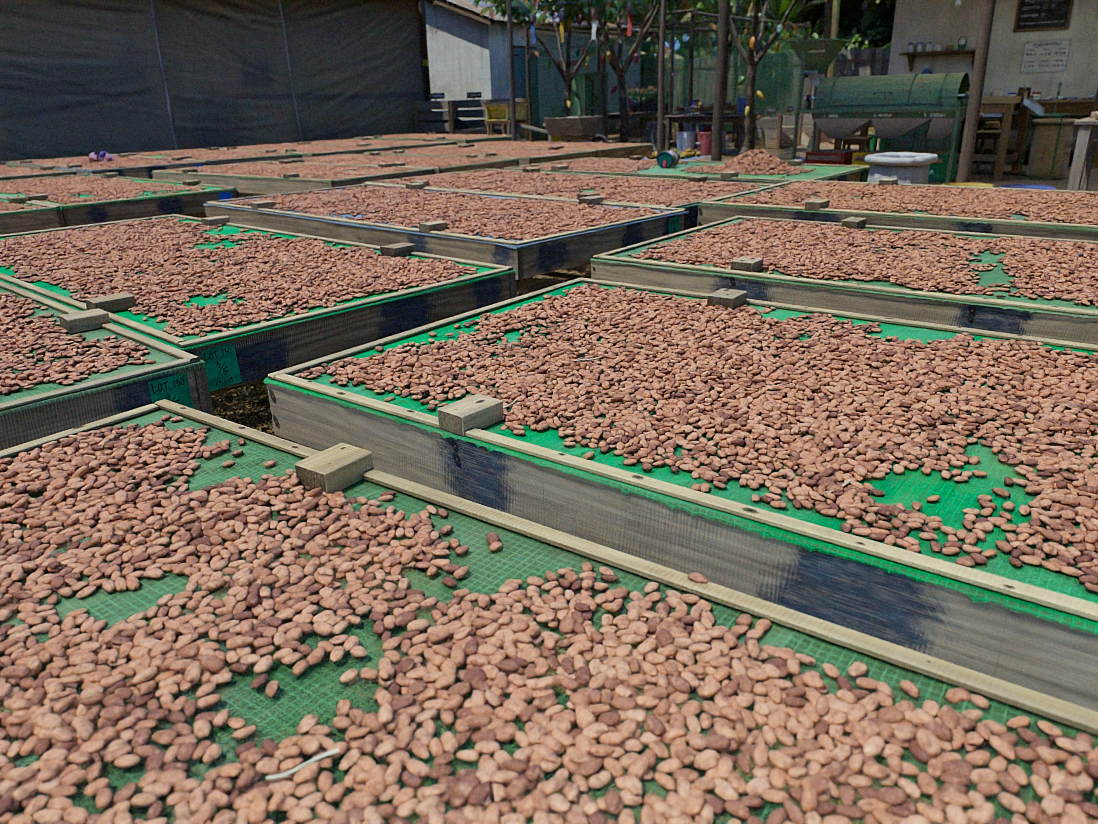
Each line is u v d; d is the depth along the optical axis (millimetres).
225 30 12485
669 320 2121
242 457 1391
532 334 2035
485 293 2748
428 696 804
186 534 1112
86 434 1472
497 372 1758
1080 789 673
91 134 11320
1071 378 1617
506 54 18805
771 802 686
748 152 5918
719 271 2690
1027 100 8871
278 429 1810
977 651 988
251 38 12826
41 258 3234
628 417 1491
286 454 1393
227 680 844
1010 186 5452
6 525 1167
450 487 1507
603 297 2367
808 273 2618
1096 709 924
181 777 720
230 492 1228
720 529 1166
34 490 1266
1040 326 2163
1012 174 9444
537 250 3248
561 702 811
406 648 883
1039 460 1278
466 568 1030
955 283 2428
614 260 2935
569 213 3883
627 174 5929
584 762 718
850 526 1105
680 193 4510
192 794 695
